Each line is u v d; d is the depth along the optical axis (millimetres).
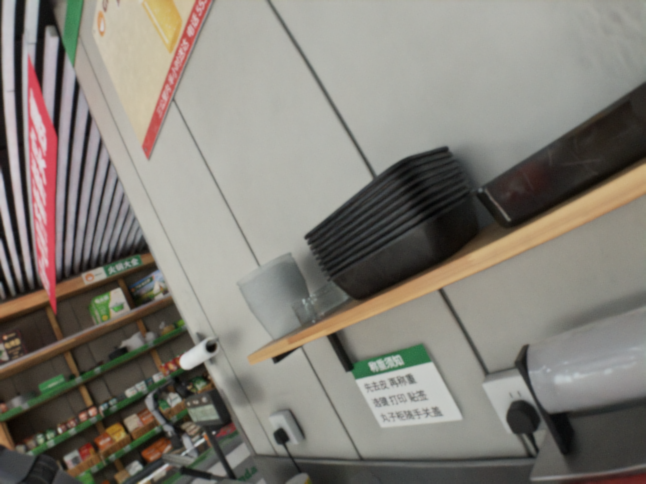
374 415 742
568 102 373
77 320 3905
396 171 364
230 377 1180
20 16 1665
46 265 2740
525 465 502
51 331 3702
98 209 3233
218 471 1997
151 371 4135
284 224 768
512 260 467
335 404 824
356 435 803
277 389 988
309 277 760
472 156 466
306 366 860
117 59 1108
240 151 802
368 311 424
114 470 3499
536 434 503
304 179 689
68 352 3687
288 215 751
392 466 712
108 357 3933
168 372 3843
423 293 364
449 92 462
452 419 590
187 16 790
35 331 3609
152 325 4357
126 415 3793
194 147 932
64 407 3484
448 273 339
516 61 397
